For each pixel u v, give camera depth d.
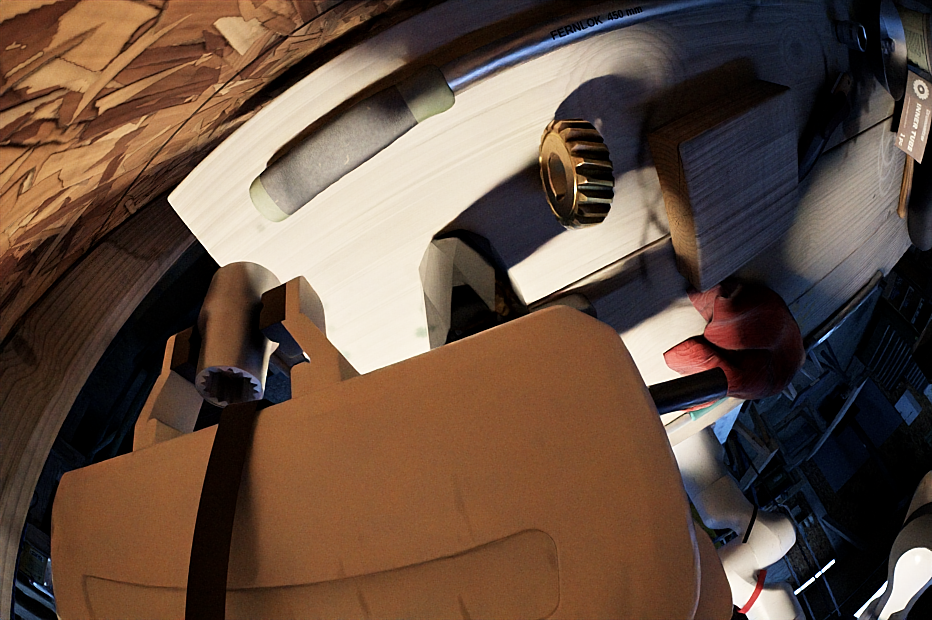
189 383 0.097
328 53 0.224
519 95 0.188
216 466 0.058
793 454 4.222
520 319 0.072
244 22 0.080
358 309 0.258
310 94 0.165
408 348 0.289
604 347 0.065
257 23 0.088
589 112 0.200
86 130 0.054
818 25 0.144
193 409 0.098
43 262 0.084
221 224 0.196
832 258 0.344
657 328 0.336
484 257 0.200
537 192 0.229
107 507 0.055
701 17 0.158
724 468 0.626
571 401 0.060
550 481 0.053
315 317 0.104
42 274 0.091
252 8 0.074
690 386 0.227
